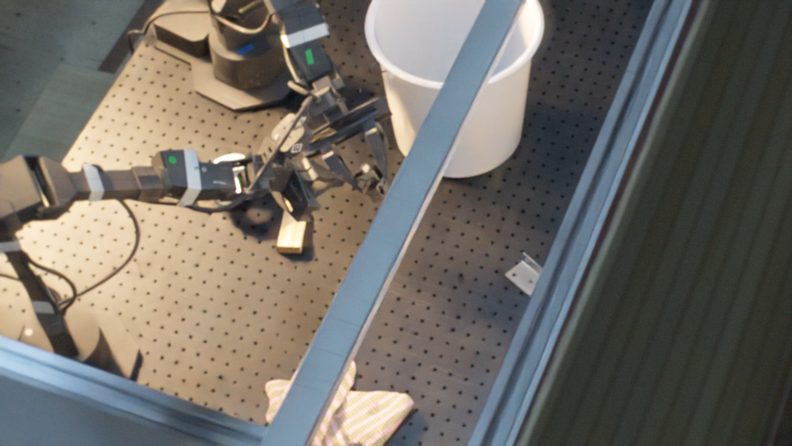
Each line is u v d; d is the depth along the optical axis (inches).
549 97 109.11
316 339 54.36
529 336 55.03
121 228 104.67
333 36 113.54
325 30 99.06
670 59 62.13
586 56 111.14
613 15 113.32
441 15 105.69
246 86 110.34
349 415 95.00
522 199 104.12
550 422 9.78
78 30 159.08
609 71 110.22
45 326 92.03
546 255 101.41
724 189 10.76
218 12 105.83
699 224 10.60
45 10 161.05
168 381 97.42
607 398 9.86
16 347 55.56
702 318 10.16
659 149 10.99
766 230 10.54
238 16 106.72
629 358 10.02
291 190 93.36
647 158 10.95
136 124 109.73
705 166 10.88
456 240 102.48
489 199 104.26
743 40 11.54
